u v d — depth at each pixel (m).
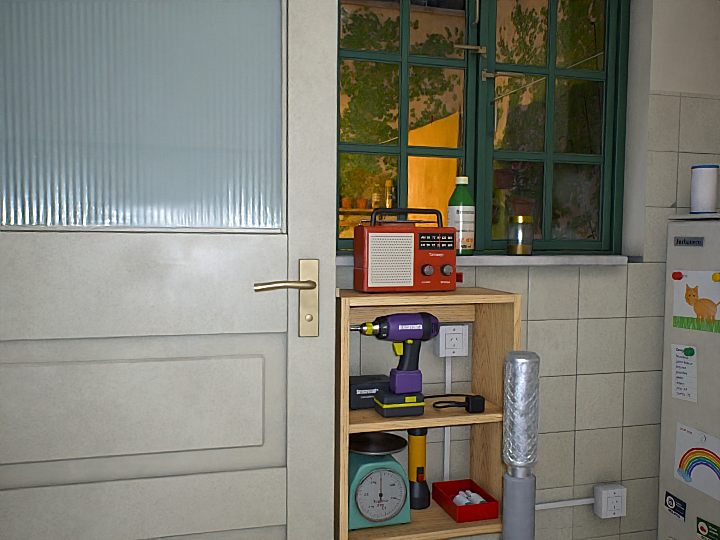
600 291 1.804
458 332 1.650
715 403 1.618
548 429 1.783
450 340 1.644
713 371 1.622
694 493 1.685
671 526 1.762
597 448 1.830
